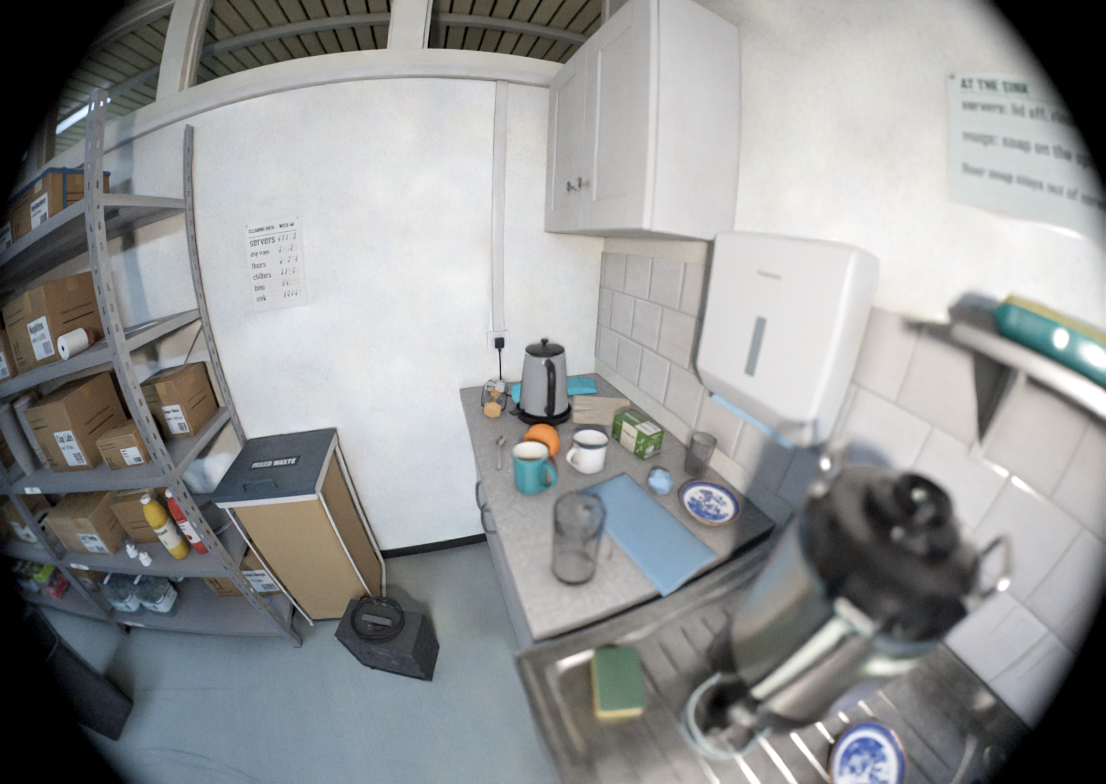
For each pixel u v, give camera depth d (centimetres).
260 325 86.6
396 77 70.2
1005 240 16.6
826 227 44.7
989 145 13.7
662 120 49.3
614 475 79.8
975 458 24.2
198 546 68.1
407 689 89.0
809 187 45.3
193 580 88.1
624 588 51.1
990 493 21.5
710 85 48.3
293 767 48.1
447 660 103.2
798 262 41.0
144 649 52.9
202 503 89.3
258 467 82.0
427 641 95.8
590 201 75.0
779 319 46.5
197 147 51.9
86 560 39.3
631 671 35.5
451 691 91.6
